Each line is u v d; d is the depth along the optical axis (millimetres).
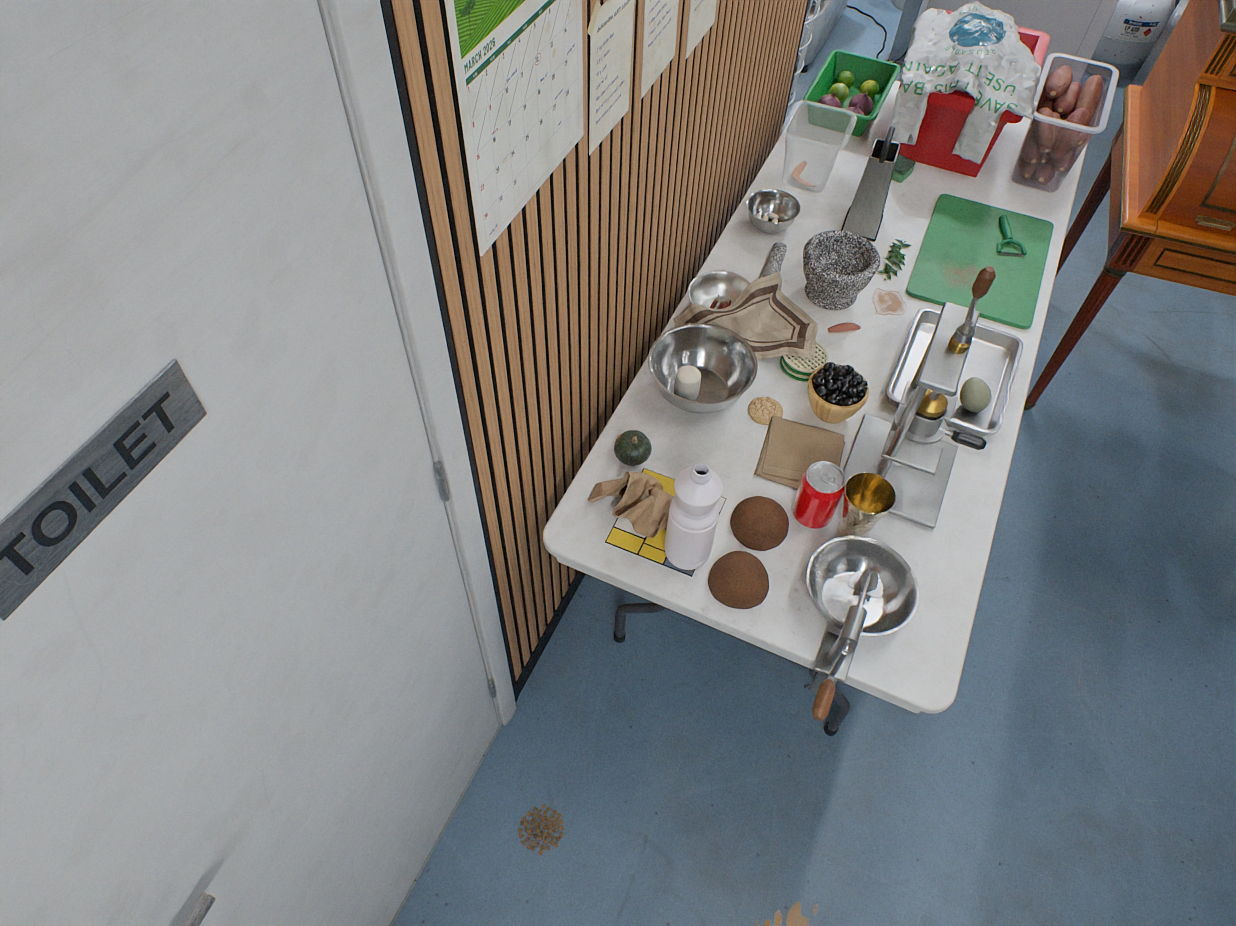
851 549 1540
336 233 843
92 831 828
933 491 1638
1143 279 3135
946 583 1543
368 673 1285
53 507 646
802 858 1959
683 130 1757
